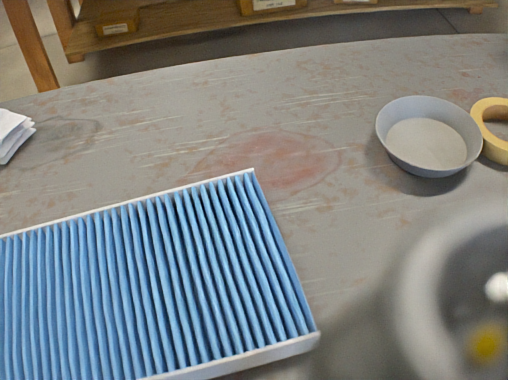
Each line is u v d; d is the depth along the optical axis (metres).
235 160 0.571
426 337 0.053
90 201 0.552
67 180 0.579
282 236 0.493
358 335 0.062
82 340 0.405
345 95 0.632
